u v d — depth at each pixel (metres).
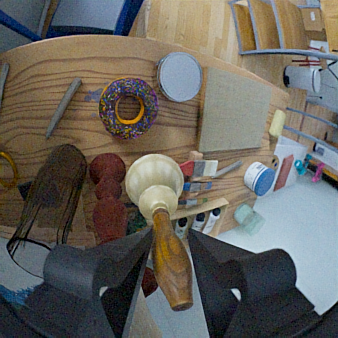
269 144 0.481
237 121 0.350
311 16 0.917
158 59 0.240
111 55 0.207
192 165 0.331
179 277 0.071
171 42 0.842
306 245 0.529
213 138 0.342
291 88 1.513
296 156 0.914
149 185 0.157
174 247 0.089
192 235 0.092
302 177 1.316
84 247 0.236
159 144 0.314
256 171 0.447
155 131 0.299
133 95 0.233
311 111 2.014
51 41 0.149
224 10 0.831
